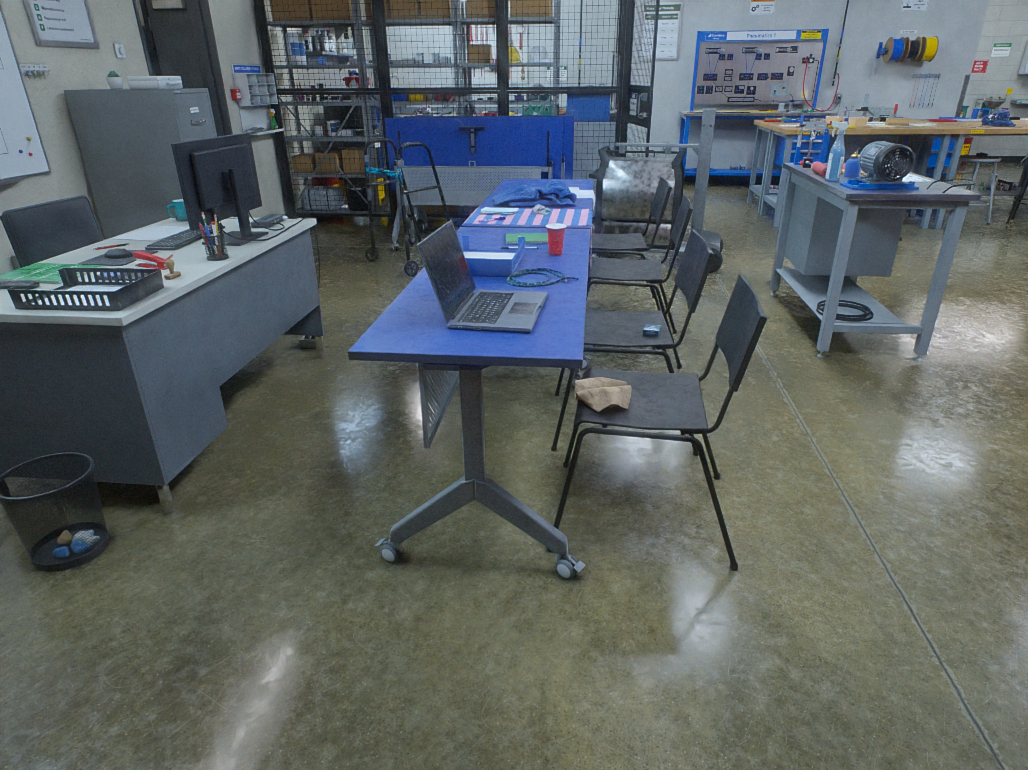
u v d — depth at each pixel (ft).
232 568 6.755
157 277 7.208
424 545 7.056
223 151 9.007
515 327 5.881
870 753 4.871
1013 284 15.423
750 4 27.122
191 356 7.786
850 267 12.804
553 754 4.880
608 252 12.834
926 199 10.196
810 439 9.020
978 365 11.228
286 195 21.961
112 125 12.885
